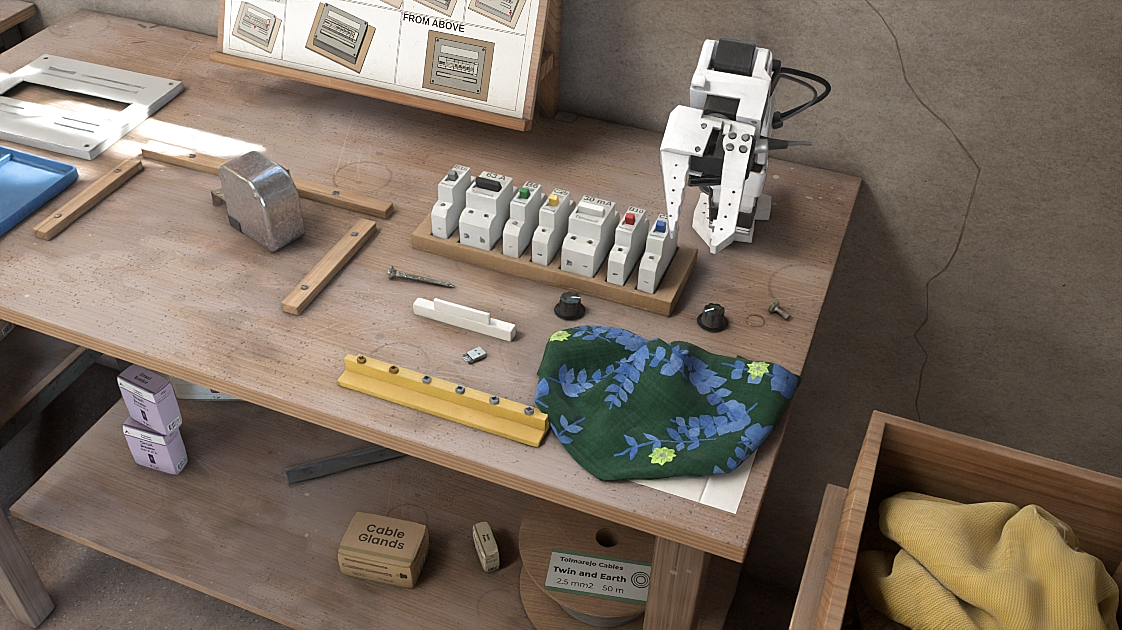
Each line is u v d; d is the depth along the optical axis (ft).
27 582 5.433
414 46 3.991
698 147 2.506
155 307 3.389
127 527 5.340
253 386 3.122
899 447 2.844
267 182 3.501
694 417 3.006
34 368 6.219
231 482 5.590
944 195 4.037
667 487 2.863
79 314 3.352
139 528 5.338
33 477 6.412
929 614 2.447
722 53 2.613
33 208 3.766
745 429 2.962
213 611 5.725
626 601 4.628
